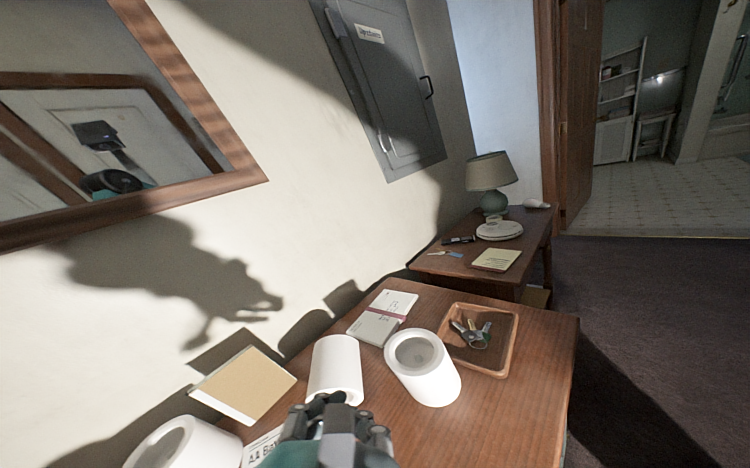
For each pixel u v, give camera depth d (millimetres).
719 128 2113
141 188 293
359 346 418
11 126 224
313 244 487
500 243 655
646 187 2091
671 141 2667
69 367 269
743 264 1065
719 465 565
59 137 244
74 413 274
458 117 907
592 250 1480
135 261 301
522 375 290
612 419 700
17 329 243
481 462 225
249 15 373
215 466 265
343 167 528
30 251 245
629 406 717
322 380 297
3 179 224
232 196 374
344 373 307
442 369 254
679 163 2359
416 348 306
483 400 276
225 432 305
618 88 2716
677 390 719
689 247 1260
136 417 313
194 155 327
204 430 275
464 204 1006
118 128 273
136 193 287
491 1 1161
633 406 714
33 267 247
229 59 358
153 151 296
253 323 412
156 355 322
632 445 638
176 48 292
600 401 749
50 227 243
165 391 332
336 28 470
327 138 492
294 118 438
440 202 856
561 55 1213
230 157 354
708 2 1957
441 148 801
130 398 307
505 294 547
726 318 871
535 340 329
